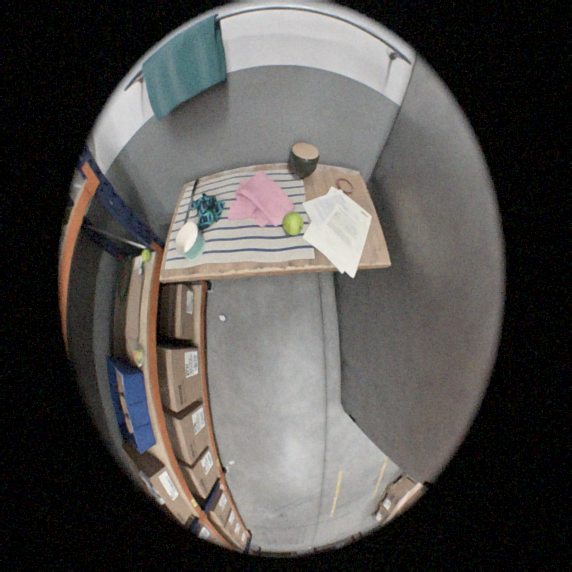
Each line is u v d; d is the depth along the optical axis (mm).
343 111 352
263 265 456
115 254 520
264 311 1305
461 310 152
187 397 704
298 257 462
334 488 687
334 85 265
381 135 393
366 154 507
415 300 390
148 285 533
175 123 297
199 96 250
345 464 817
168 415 526
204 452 648
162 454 262
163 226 812
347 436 943
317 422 1017
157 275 601
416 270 384
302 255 464
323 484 736
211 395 1072
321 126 428
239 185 552
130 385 280
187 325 966
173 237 489
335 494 637
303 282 1378
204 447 661
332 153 539
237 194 506
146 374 408
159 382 589
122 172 297
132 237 715
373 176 589
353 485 657
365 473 708
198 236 421
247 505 578
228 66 188
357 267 465
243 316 1290
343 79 234
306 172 484
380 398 534
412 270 408
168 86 116
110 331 412
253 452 911
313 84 276
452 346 170
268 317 1291
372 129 384
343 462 831
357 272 901
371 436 531
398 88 157
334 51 141
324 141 489
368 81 203
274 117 399
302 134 468
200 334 1058
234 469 813
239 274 452
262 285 1369
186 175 542
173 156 423
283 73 244
